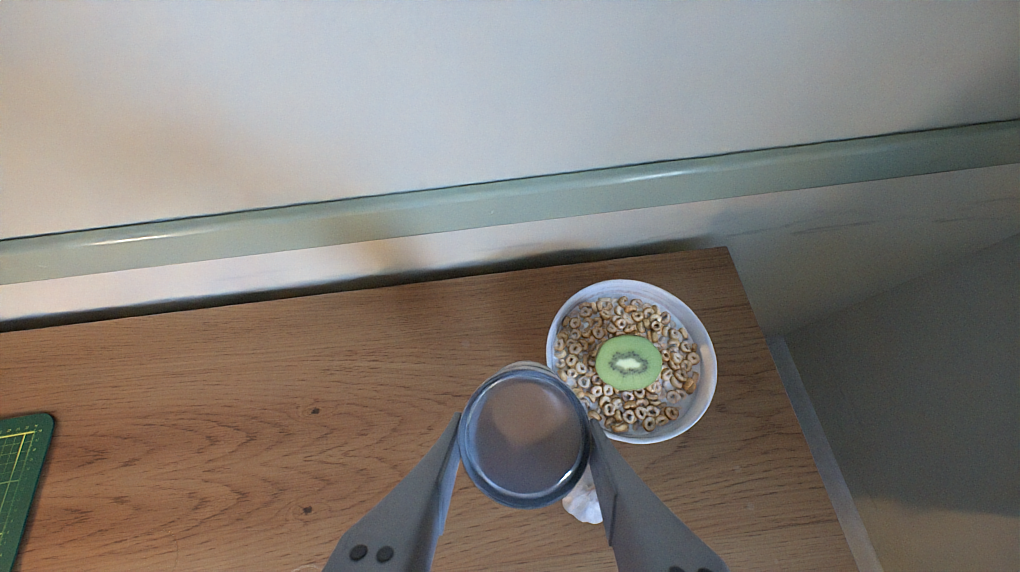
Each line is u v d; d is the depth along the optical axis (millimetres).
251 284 477
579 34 232
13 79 219
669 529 107
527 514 364
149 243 347
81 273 380
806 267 641
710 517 357
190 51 216
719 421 390
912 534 830
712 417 391
